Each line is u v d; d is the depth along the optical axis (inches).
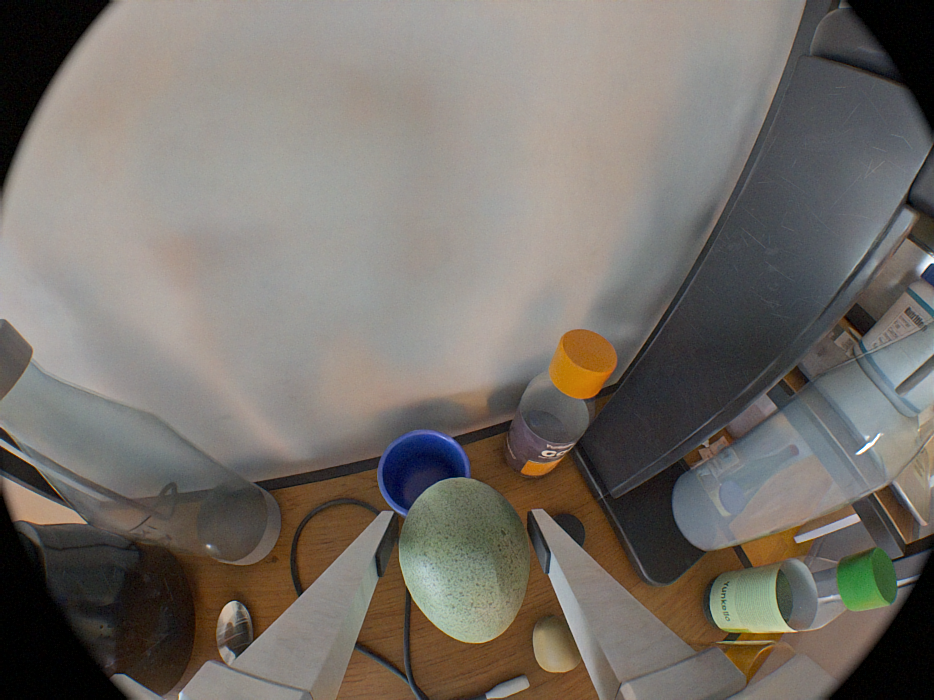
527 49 4.07
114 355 4.62
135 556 4.77
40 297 2.71
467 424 14.28
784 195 3.63
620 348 14.73
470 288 8.07
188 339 5.52
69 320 3.43
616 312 11.92
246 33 2.42
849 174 2.40
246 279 5.33
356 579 2.69
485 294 8.44
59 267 2.76
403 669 6.29
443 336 9.07
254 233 4.77
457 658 6.76
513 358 11.43
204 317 5.39
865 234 2.44
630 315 12.60
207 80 2.62
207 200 3.91
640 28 4.02
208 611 5.97
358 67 3.53
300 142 4.04
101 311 3.86
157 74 2.12
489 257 7.53
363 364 8.63
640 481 8.95
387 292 7.14
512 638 7.35
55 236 2.42
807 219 3.35
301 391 8.41
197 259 4.50
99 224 2.93
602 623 2.01
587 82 4.82
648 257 9.99
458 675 6.33
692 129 6.34
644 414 8.52
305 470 12.16
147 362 5.27
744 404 5.28
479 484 4.70
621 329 13.22
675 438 7.39
